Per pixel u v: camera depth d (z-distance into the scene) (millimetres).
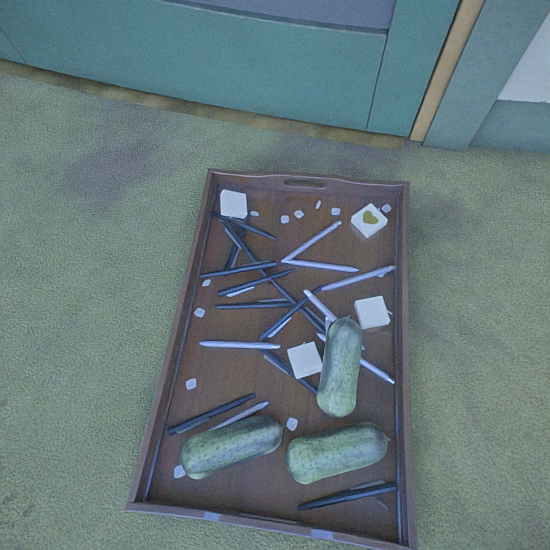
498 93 720
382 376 643
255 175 774
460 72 700
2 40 927
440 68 714
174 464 619
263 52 761
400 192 766
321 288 717
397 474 598
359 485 598
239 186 809
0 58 991
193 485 608
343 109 827
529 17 615
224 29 743
